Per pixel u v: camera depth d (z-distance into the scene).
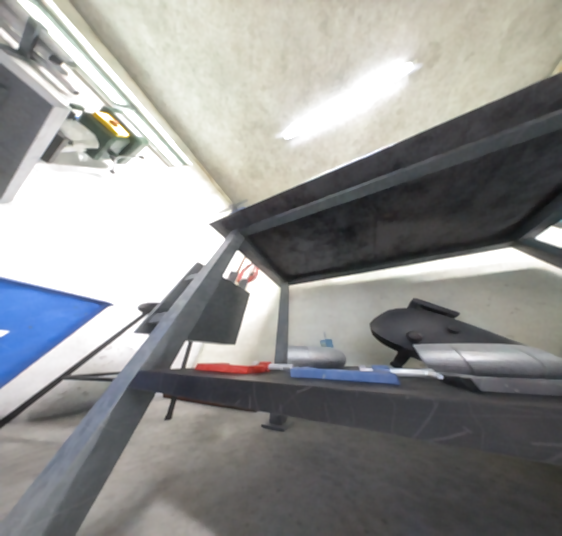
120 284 0.767
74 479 0.143
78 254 0.668
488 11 0.967
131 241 0.870
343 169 0.418
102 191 0.818
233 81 1.234
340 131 1.490
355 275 1.008
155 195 1.100
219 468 0.286
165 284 0.970
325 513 0.208
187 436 0.397
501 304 0.600
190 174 1.529
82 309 0.330
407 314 0.417
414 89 1.250
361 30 1.031
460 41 1.059
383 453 0.345
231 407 0.617
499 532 0.189
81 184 0.749
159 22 1.022
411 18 0.992
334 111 1.358
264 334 0.936
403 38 1.054
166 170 1.263
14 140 0.371
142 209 0.983
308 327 0.854
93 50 1.016
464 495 0.241
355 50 1.098
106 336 0.669
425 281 0.790
